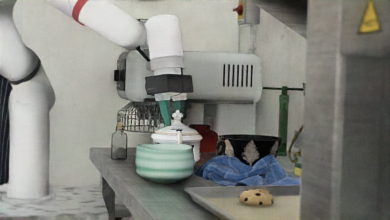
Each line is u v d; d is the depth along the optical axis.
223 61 2.178
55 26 2.578
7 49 1.558
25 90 1.553
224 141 1.499
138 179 1.333
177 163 1.255
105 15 1.424
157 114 2.188
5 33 1.560
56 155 2.607
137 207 1.102
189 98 2.162
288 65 2.247
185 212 1.019
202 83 2.163
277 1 1.982
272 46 2.396
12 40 1.566
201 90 2.164
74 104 2.613
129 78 2.116
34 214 1.442
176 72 1.461
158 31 1.457
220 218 0.974
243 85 2.199
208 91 2.170
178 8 2.695
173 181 1.270
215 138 1.868
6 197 1.582
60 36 2.585
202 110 2.744
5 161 2.532
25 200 1.558
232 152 1.489
